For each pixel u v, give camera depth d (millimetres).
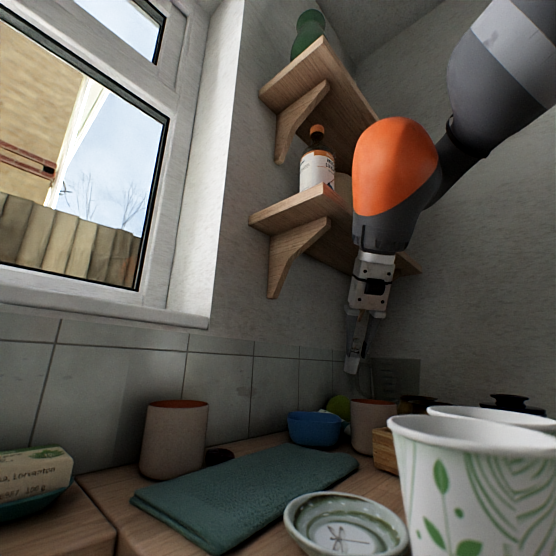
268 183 705
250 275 610
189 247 636
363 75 1276
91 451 351
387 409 465
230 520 236
